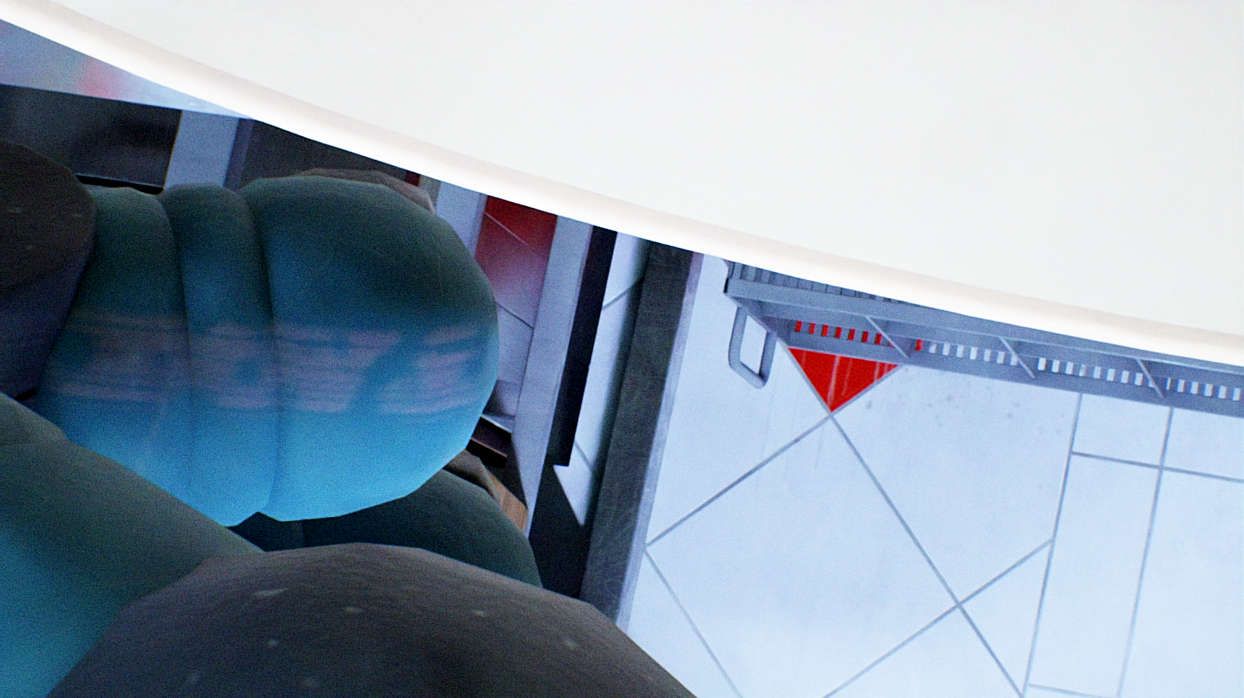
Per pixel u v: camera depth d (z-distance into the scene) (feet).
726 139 0.803
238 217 0.406
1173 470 8.977
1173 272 0.808
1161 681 8.870
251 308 0.400
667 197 0.801
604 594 9.152
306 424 0.404
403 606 0.224
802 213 0.809
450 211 5.787
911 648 9.071
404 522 0.451
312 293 0.403
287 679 0.216
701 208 0.803
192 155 3.965
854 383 9.262
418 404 0.409
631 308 9.480
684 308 9.287
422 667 0.217
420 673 0.217
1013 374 8.678
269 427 0.403
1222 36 0.807
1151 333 0.809
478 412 0.421
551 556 9.397
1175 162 0.809
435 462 0.419
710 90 0.801
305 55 0.754
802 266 0.809
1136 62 0.810
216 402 0.399
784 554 9.218
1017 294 0.812
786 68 0.805
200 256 0.401
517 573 0.458
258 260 0.404
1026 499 9.067
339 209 0.410
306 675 0.216
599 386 9.459
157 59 0.728
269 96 0.750
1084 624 8.956
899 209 0.811
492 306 0.423
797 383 9.306
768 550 9.233
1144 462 9.002
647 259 9.496
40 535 0.232
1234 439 8.946
